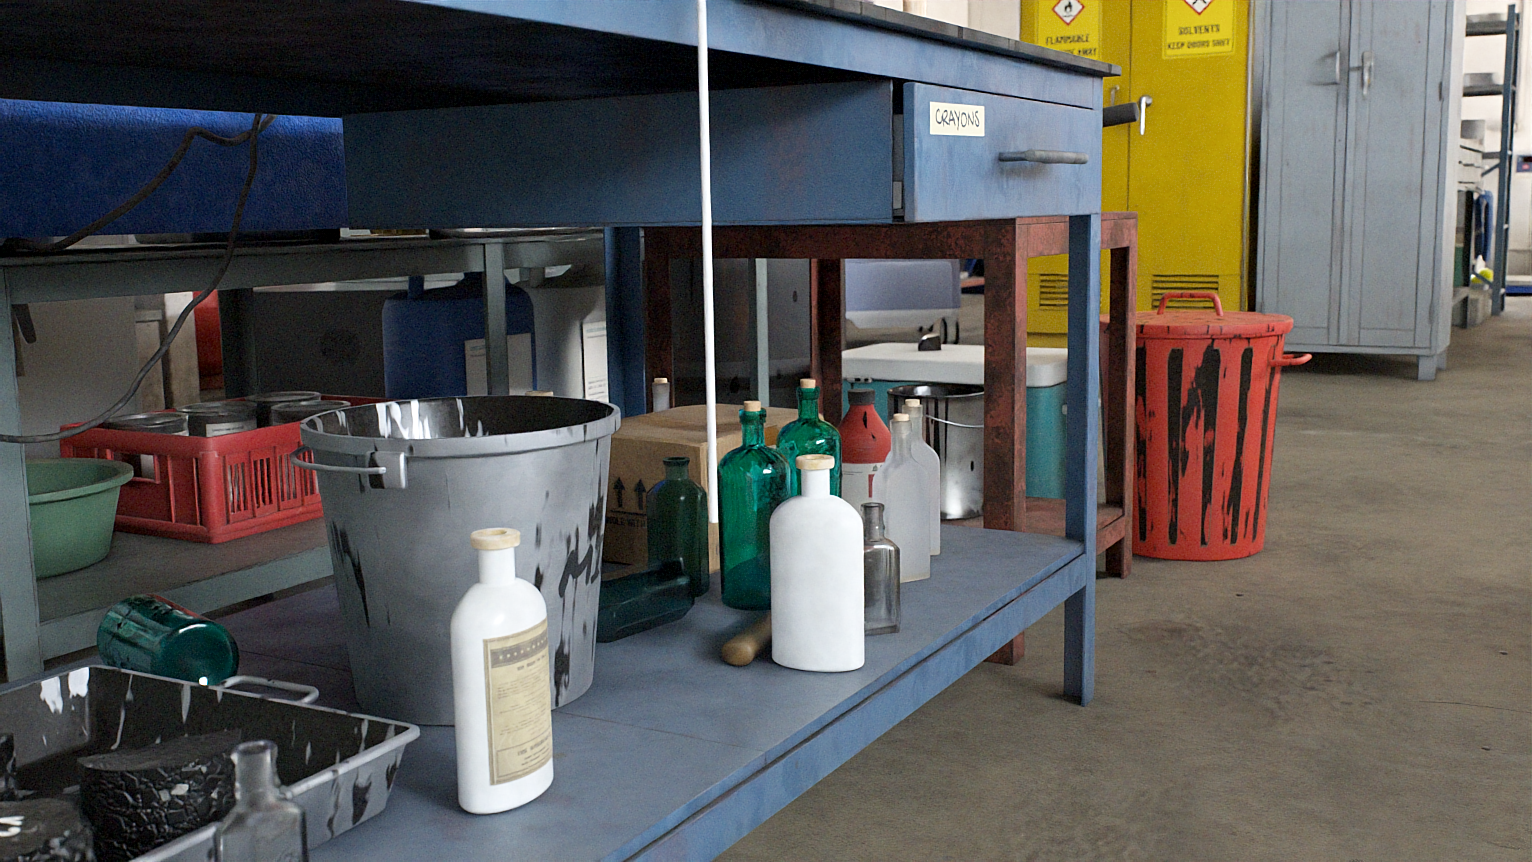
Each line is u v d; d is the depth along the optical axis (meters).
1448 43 4.936
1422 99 5.000
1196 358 2.546
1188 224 5.448
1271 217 5.293
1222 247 5.398
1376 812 1.541
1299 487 3.275
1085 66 1.675
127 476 1.809
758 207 1.388
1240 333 2.526
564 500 1.233
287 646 1.473
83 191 1.626
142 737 1.182
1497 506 3.038
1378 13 5.032
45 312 2.374
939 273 6.580
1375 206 5.118
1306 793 1.593
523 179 1.522
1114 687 1.952
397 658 1.228
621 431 1.805
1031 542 1.864
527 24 1.197
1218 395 2.557
